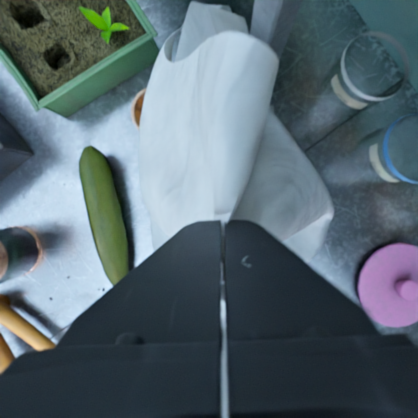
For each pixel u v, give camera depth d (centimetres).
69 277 32.4
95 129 32.9
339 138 33.9
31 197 32.5
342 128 33.9
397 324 32.6
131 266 32.8
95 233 29.4
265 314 6.4
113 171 32.9
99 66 27.6
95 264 32.6
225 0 33.8
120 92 33.1
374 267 32.6
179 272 8.0
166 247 9.5
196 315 6.4
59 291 32.4
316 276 7.9
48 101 27.4
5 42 28.4
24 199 32.5
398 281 32.4
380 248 33.8
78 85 28.6
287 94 33.8
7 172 31.8
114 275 30.2
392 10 30.0
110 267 29.9
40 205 32.5
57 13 28.5
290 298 7.0
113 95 33.1
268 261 8.6
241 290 7.2
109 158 32.9
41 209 32.5
